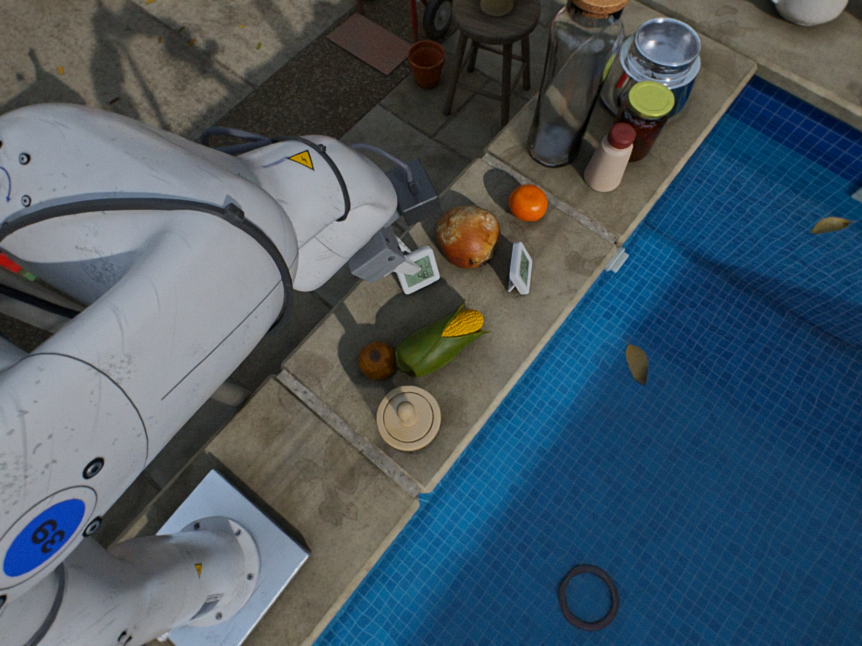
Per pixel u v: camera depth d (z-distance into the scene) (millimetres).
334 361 733
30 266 206
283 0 2263
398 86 2072
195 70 2128
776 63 913
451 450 686
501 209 816
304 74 2105
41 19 2260
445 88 2063
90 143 196
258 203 208
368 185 397
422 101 2042
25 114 201
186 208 184
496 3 1565
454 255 751
